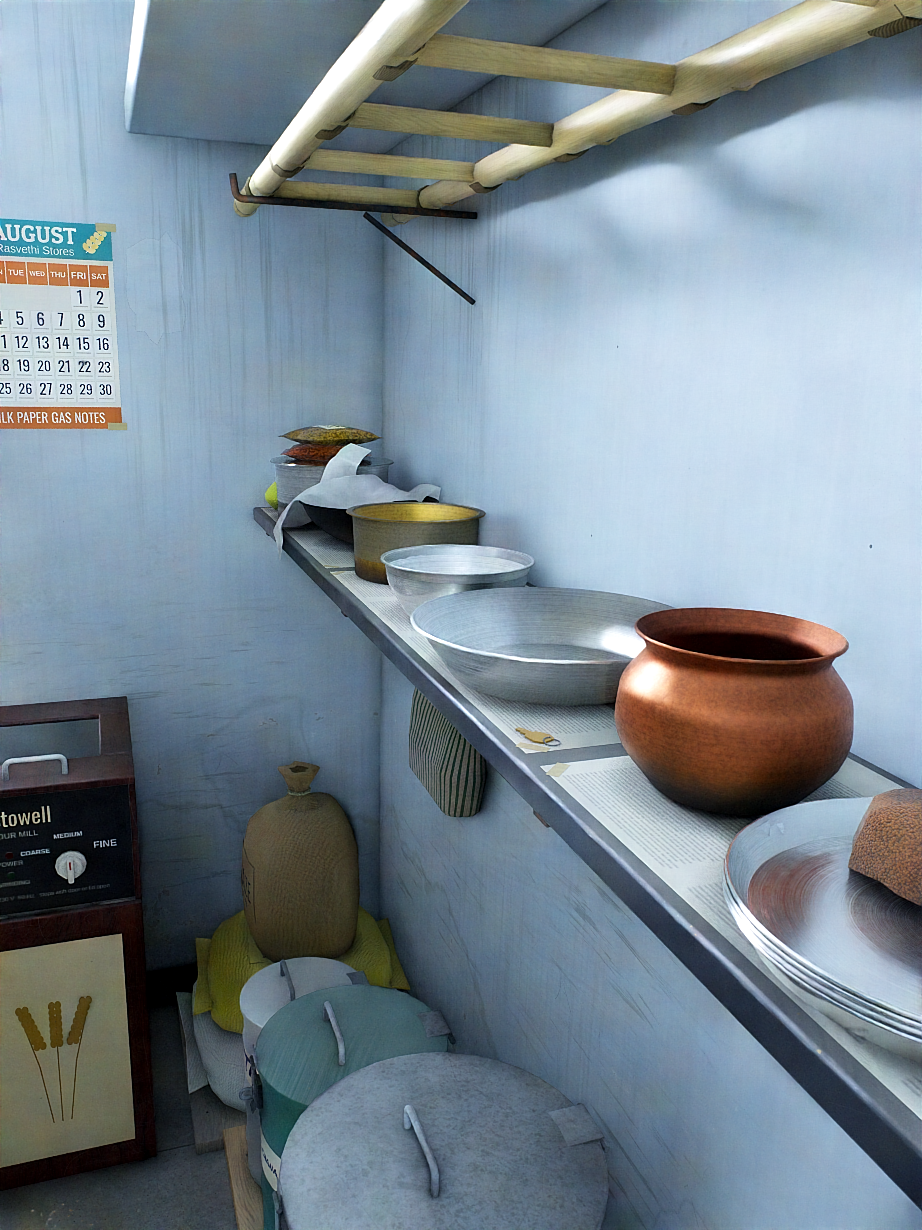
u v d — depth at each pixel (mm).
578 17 1318
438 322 1963
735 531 1080
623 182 1259
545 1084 1337
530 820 1672
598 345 1347
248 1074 1854
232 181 1591
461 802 1829
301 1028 1596
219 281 2204
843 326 906
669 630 864
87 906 2066
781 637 857
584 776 854
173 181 2127
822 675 760
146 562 2297
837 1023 537
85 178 2072
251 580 2386
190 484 2287
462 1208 1129
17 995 1859
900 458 851
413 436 2164
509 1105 1288
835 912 622
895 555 863
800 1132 1036
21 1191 1988
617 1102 1430
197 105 1828
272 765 2516
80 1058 1930
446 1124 1252
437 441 2012
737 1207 1155
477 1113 1272
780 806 773
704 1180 1219
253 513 2343
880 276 860
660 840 742
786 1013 547
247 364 2265
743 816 785
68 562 2242
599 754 904
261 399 2293
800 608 986
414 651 1211
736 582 1084
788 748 732
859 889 651
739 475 1067
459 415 1881
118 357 2174
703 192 1098
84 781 1812
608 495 1346
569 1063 1581
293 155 1306
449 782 1824
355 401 2365
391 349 2283
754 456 1041
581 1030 1530
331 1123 1255
